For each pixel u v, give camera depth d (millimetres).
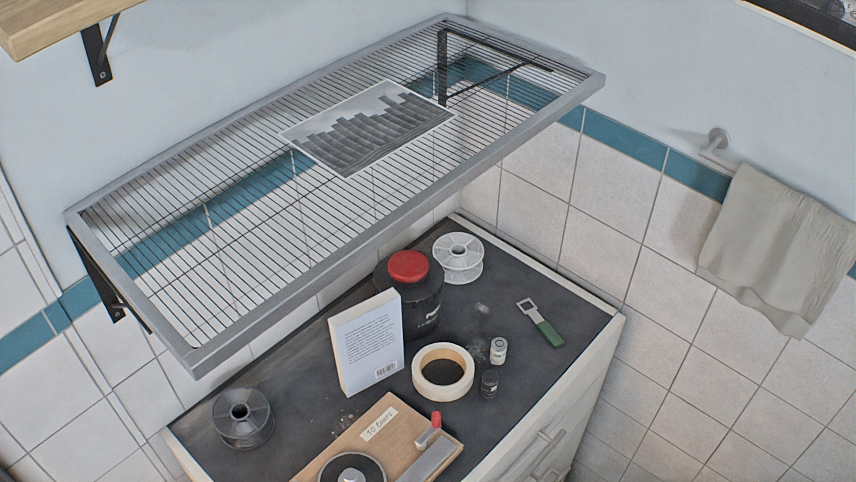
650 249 1035
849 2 598
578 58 943
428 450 908
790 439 998
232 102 780
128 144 688
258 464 911
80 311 728
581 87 830
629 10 835
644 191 983
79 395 776
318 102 898
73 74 589
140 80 660
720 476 1184
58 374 733
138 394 874
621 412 1314
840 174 723
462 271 1207
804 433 967
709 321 1016
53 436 764
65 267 689
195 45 695
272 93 825
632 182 991
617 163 993
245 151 837
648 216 1003
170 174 704
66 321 711
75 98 605
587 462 1513
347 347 924
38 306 669
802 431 968
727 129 823
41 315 676
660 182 951
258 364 1048
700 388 1108
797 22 664
